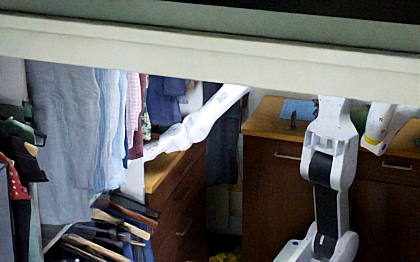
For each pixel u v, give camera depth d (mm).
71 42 1108
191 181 3497
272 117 3692
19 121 2099
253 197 3698
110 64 1102
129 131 2527
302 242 3337
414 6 916
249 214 3738
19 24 1114
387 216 3526
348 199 3554
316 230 3354
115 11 1085
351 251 3330
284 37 1026
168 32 1050
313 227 3369
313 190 3251
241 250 4165
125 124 2454
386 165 3404
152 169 3128
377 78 994
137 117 2506
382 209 3521
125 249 2737
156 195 3078
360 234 3599
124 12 1082
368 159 3458
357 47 1001
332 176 3081
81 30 1087
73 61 1118
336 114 3055
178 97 3001
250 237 3782
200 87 3553
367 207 3540
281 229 3714
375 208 3530
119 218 2941
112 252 2616
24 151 1925
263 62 1032
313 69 1015
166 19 1067
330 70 1009
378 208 3525
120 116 2357
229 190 3847
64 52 1118
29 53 1136
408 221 3504
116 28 1070
